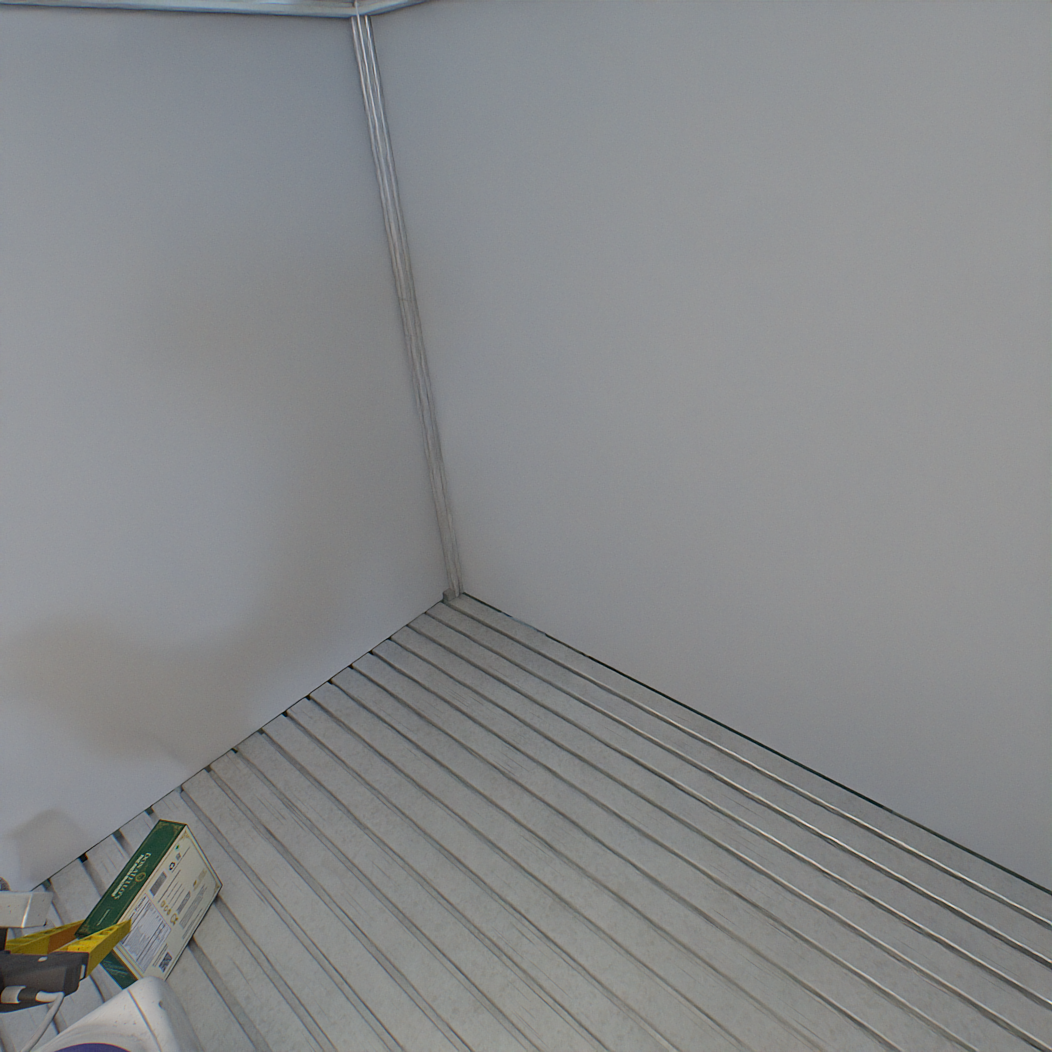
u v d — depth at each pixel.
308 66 0.793
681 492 0.829
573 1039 0.657
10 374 0.663
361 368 0.980
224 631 0.937
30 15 0.596
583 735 0.976
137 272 0.721
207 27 0.702
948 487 0.618
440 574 1.256
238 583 0.931
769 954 0.708
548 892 0.795
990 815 0.747
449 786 0.919
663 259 0.703
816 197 0.581
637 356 0.780
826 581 0.750
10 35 0.590
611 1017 0.670
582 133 0.699
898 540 0.673
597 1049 0.658
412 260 0.962
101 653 0.815
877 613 0.726
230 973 0.735
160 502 0.814
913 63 0.498
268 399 0.882
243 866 0.855
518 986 0.701
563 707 1.025
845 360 0.627
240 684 0.985
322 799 0.918
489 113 0.763
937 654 0.701
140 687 0.867
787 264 0.623
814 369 0.650
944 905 0.742
